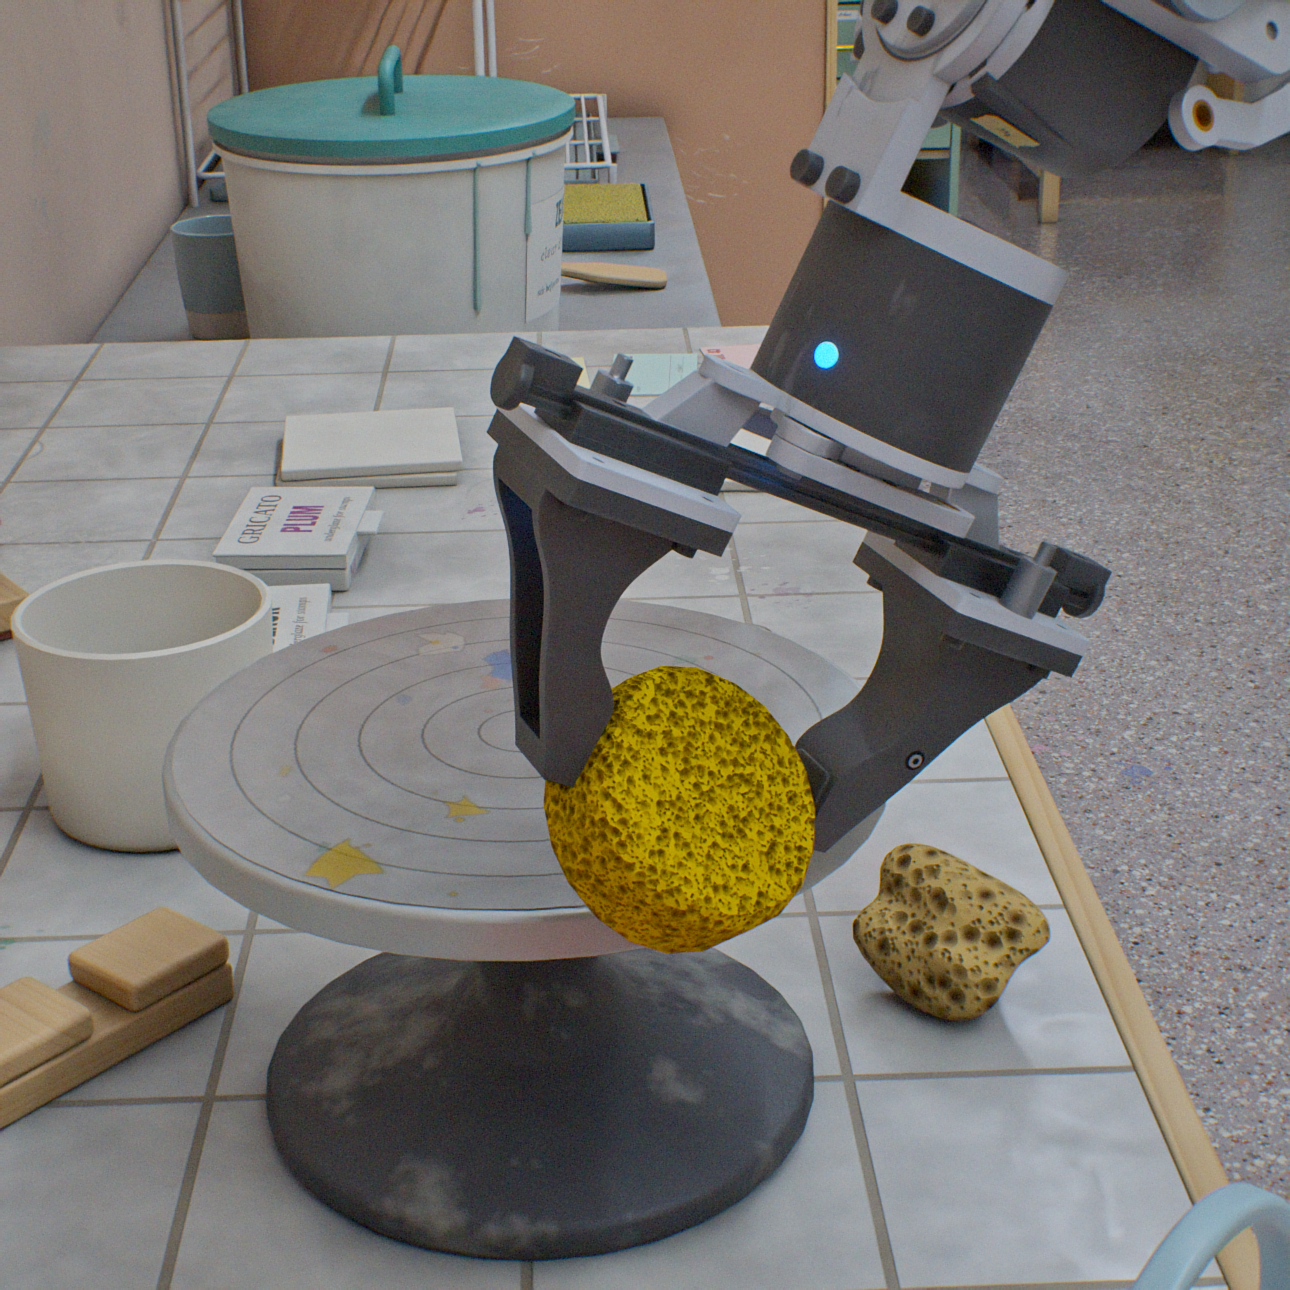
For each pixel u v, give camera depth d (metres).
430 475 1.203
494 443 1.274
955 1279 0.595
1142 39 0.458
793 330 0.483
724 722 0.519
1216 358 4.594
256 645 0.818
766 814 0.516
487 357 1.442
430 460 1.204
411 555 1.109
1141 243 5.559
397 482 1.203
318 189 1.584
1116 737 2.944
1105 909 2.530
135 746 0.801
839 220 0.479
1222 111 0.469
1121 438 4.117
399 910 0.541
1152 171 6.384
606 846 0.492
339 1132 0.635
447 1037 0.655
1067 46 0.452
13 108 1.652
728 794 0.511
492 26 2.756
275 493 1.139
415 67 2.806
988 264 0.466
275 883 0.556
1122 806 2.762
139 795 0.810
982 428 0.487
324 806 0.591
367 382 1.394
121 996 0.698
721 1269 0.601
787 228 2.901
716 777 0.511
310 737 0.631
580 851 0.499
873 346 0.471
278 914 0.559
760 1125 0.637
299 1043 0.680
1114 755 2.894
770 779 0.521
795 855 0.517
